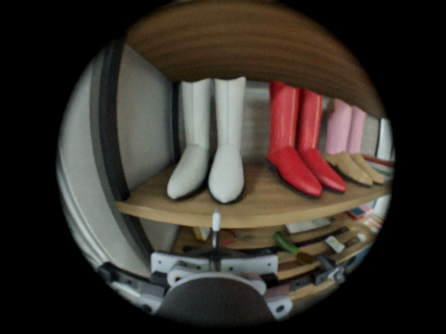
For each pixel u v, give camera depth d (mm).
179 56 248
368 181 210
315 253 355
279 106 309
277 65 287
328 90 361
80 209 105
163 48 198
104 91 125
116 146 173
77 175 107
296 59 232
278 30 144
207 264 59
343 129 312
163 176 350
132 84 227
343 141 324
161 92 386
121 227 205
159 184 289
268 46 204
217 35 178
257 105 462
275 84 297
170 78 378
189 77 393
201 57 266
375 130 446
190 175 252
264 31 155
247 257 67
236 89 284
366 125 445
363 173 235
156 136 395
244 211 192
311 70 264
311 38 137
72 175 97
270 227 578
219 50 237
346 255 280
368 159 327
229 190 209
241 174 270
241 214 184
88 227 117
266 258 62
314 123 307
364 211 456
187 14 110
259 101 457
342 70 198
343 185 205
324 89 365
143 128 314
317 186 206
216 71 359
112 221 174
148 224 322
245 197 240
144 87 281
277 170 335
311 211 179
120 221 207
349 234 383
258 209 196
